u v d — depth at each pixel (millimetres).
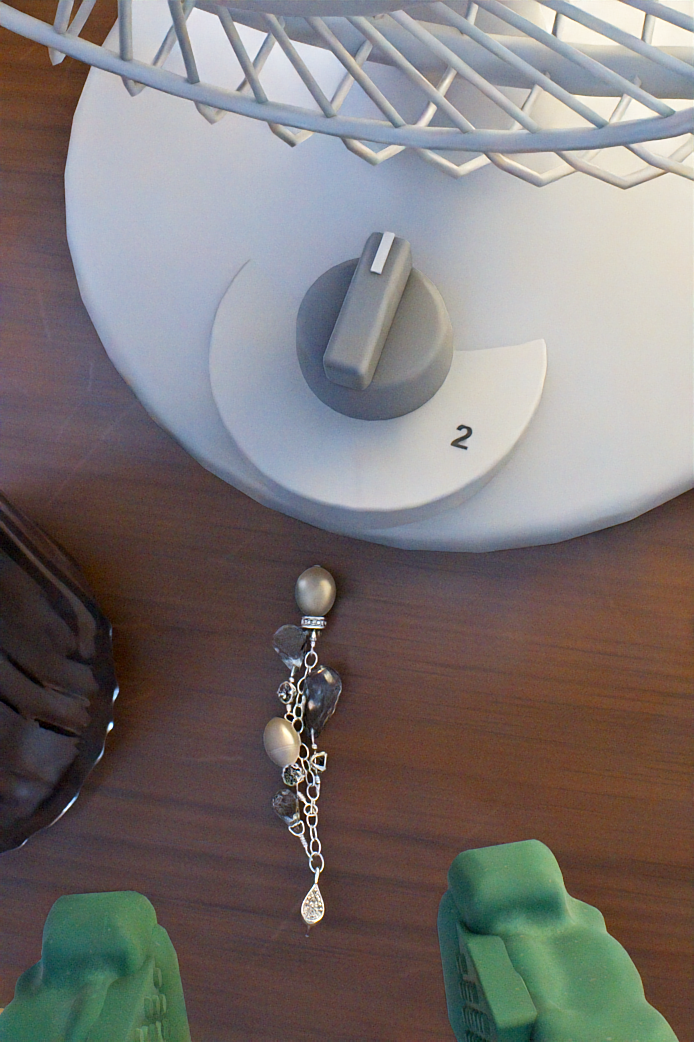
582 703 326
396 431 328
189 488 357
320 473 327
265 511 353
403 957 309
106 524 356
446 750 326
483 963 207
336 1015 306
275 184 351
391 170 338
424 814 321
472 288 334
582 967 204
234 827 325
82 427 367
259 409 334
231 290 346
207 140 363
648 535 339
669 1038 185
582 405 330
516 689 329
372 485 324
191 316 352
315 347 322
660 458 329
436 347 319
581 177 337
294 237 346
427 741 327
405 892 315
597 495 328
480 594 338
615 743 322
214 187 358
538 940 213
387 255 315
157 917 319
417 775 324
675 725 321
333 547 347
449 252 335
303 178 348
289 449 330
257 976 311
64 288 382
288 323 341
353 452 328
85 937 219
